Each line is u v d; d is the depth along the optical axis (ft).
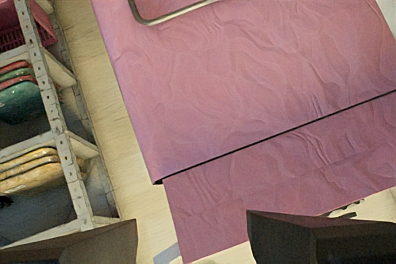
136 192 5.455
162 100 1.391
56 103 4.502
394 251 0.370
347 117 1.321
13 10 5.645
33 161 4.495
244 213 1.204
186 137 1.360
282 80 1.369
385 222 0.383
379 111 1.306
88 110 5.723
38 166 4.520
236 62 1.394
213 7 1.438
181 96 1.388
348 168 1.213
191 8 1.409
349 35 1.378
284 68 1.376
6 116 5.242
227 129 1.354
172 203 1.285
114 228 0.507
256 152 1.323
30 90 4.851
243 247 5.213
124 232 0.543
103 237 0.471
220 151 1.342
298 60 1.377
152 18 1.449
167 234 5.321
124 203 5.441
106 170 5.461
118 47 1.446
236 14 1.426
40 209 5.520
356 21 1.385
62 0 6.073
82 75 5.827
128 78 1.423
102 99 5.736
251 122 1.351
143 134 1.388
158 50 1.425
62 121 4.476
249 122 1.352
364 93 1.338
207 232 1.195
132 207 5.423
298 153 1.285
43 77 4.547
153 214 5.383
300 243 0.410
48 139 4.416
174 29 1.435
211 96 1.379
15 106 5.069
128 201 5.442
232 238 1.163
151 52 1.426
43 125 5.737
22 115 5.365
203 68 1.400
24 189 4.819
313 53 1.377
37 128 5.736
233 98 1.371
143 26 1.447
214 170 1.320
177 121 1.373
